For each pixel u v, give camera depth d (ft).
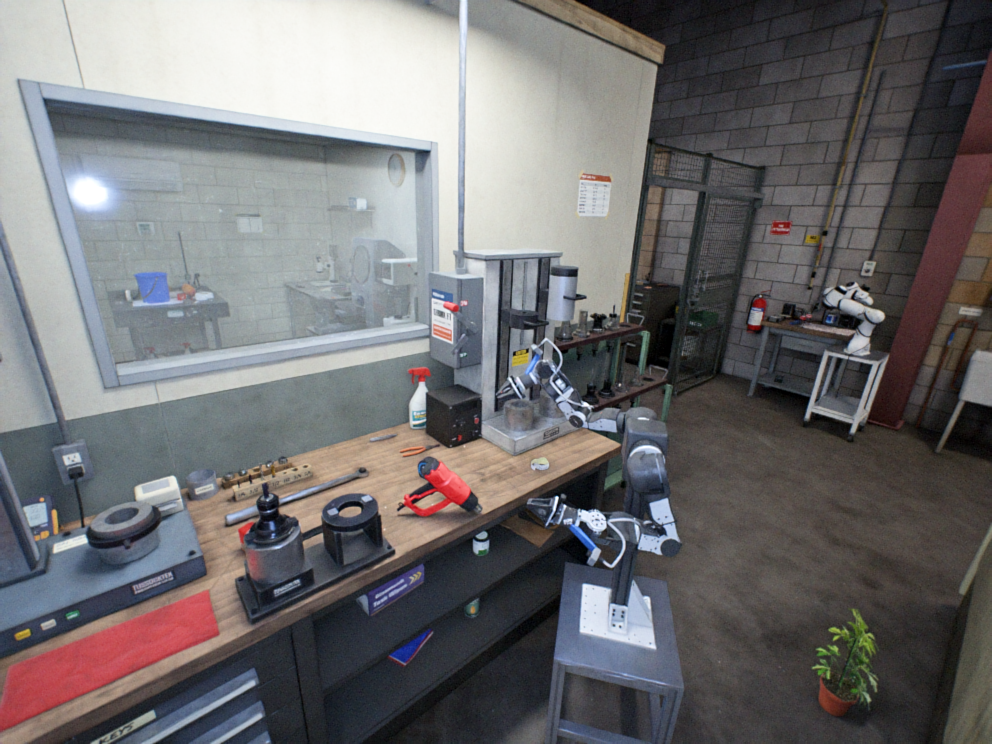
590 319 9.230
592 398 7.876
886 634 7.038
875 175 14.129
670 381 16.201
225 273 18.110
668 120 18.660
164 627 3.408
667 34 18.027
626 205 8.949
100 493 4.623
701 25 17.035
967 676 4.815
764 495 10.524
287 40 4.579
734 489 10.717
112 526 3.645
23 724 2.757
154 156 15.727
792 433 13.706
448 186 6.243
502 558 6.061
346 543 4.261
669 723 4.757
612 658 4.820
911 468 11.952
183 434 4.967
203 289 16.872
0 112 3.509
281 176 18.437
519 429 6.190
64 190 3.838
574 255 8.356
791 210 16.000
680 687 4.547
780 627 7.092
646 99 8.444
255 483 5.005
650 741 5.477
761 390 17.149
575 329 8.999
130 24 3.831
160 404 4.747
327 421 6.049
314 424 5.940
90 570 3.641
